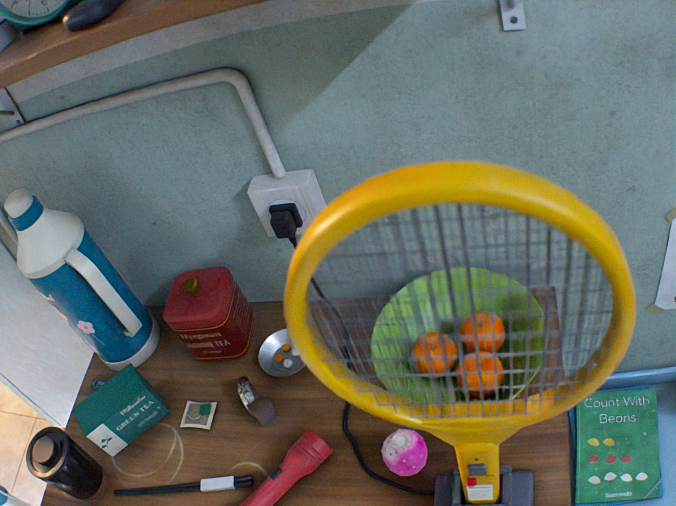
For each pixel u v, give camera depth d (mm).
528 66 559
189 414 816
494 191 244
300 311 333
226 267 892
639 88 547
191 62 612
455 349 739
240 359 872
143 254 898
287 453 704
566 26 513
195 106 661
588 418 950
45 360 1345
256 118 646
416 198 254
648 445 874
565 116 597
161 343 937
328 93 625
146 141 712
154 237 861
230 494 718
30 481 1708
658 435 897
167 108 667
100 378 917
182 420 815
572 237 258
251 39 582
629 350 922
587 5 488
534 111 600
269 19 561
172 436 804
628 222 700
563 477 619
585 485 867
